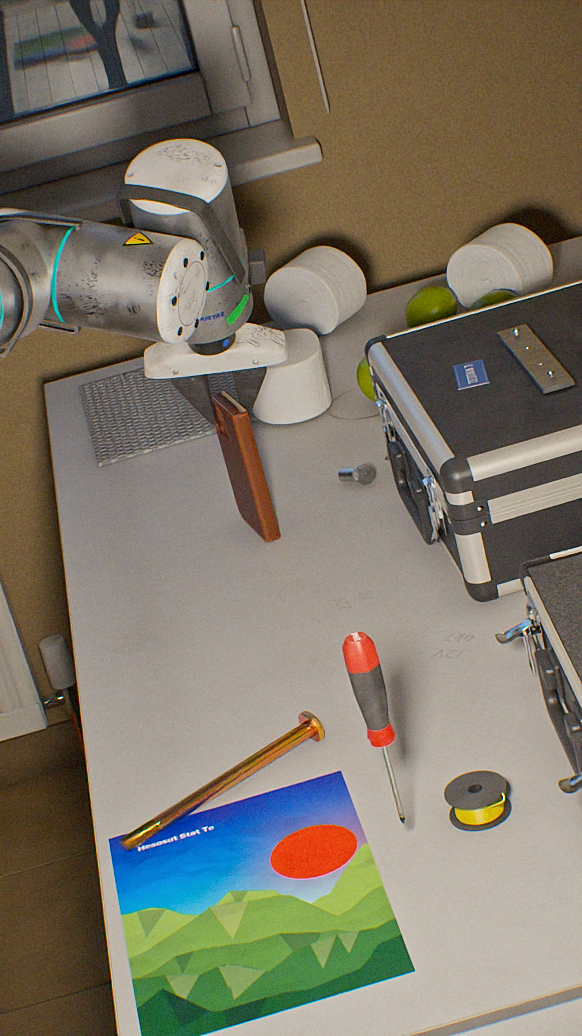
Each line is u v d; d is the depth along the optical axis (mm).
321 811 1789
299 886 1700
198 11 3052
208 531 2327
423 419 2090
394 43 3011
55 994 2877
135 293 1935
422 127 3068
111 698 2045
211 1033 1562
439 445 2027
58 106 3113
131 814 1853
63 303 1969
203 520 2355
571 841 1671
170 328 1948
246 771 1849
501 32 3028
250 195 3070
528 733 1823
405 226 3126
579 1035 1468
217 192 1973
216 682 2026
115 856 1799
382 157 3077
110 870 1783
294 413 2523
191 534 2330
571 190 3142
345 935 1629
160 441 2584
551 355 2141
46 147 3099
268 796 1828
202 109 3112
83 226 1976
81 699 2057
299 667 2015
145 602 2210
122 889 1753
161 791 1875
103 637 2161
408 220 3123
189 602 2187
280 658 2039
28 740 3374
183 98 3101
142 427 2627
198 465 2493
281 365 2503
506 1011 1514
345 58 3009
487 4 3008
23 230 1939
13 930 3035
